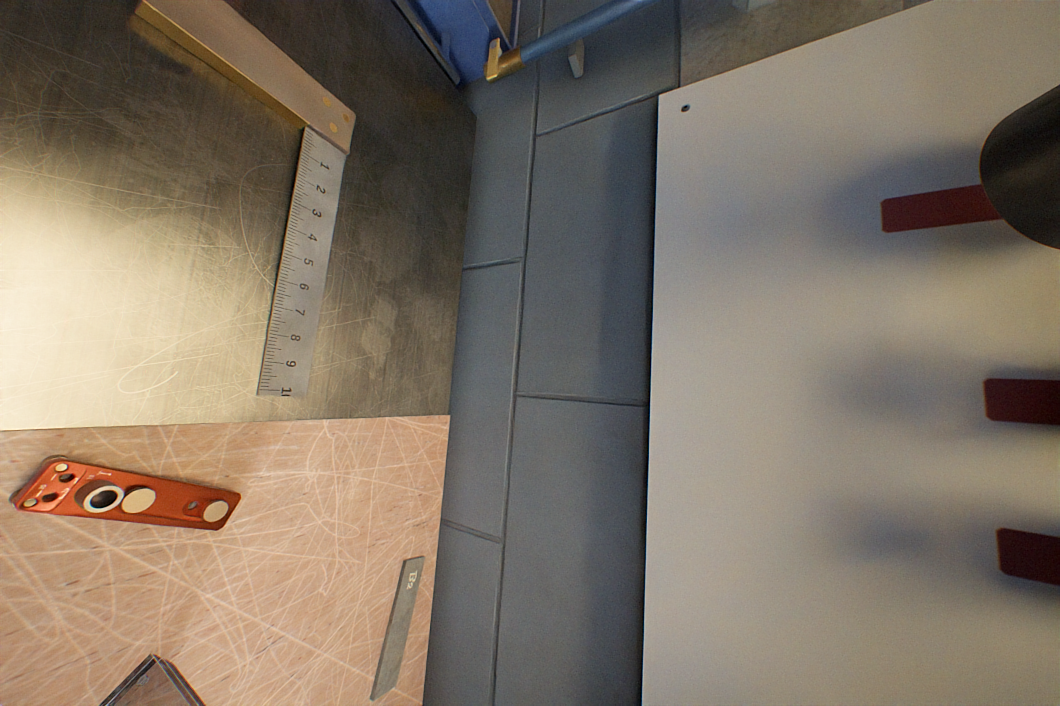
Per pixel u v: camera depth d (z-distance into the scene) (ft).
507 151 1.749
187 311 0.814
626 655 1.166
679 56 1.370
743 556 1.001
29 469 0.617
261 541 0.953
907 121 0.956
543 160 1.629
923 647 0.810
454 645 1.500
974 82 0.901
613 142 1.461
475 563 1.505
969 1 0.928
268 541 0.969
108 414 0.706
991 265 0.841
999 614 0.763
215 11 0.807
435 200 1.589
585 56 1.594
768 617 0.955
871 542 0.876
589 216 1.468
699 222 1.189
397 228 1.388
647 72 1.428
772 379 1.026
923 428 0.859
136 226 0.738
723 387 1.085
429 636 1.571
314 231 1.060
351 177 1.199
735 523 1.021
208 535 0.848
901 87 0.973
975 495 0.803
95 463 0.686
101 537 0.694
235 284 0.899
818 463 0.948
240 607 0.910
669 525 1.105
